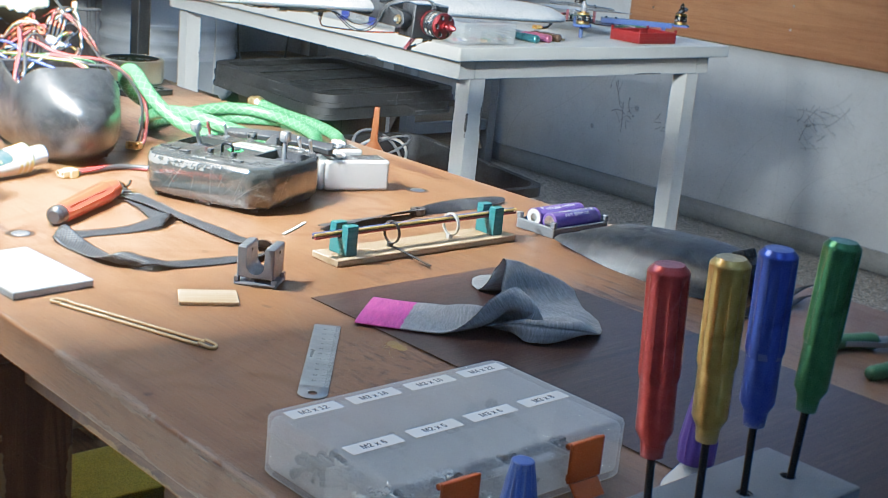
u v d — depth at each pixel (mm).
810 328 586
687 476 600
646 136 4667
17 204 1194
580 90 4877
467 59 2456
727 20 4315
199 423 759
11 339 901
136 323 914
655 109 4624
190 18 3333
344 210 1280
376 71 3444
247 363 859
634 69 2801
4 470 1113
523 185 2932
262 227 1192
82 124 1326
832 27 4031
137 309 943
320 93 3011
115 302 954
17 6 1485
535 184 2897
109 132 1352
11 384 1096
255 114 1655
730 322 532
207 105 1645
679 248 1133
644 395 524
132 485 1689
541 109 5036
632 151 4723
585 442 699
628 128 4725
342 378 848
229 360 861
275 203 1234
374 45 2687
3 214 1157
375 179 1368
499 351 921
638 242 1160
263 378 836
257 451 729
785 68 4212
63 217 1131
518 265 1039
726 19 4318
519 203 1376
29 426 1118
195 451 730
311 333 926
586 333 951
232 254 1099
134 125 1600
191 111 1440
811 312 587
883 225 4015
